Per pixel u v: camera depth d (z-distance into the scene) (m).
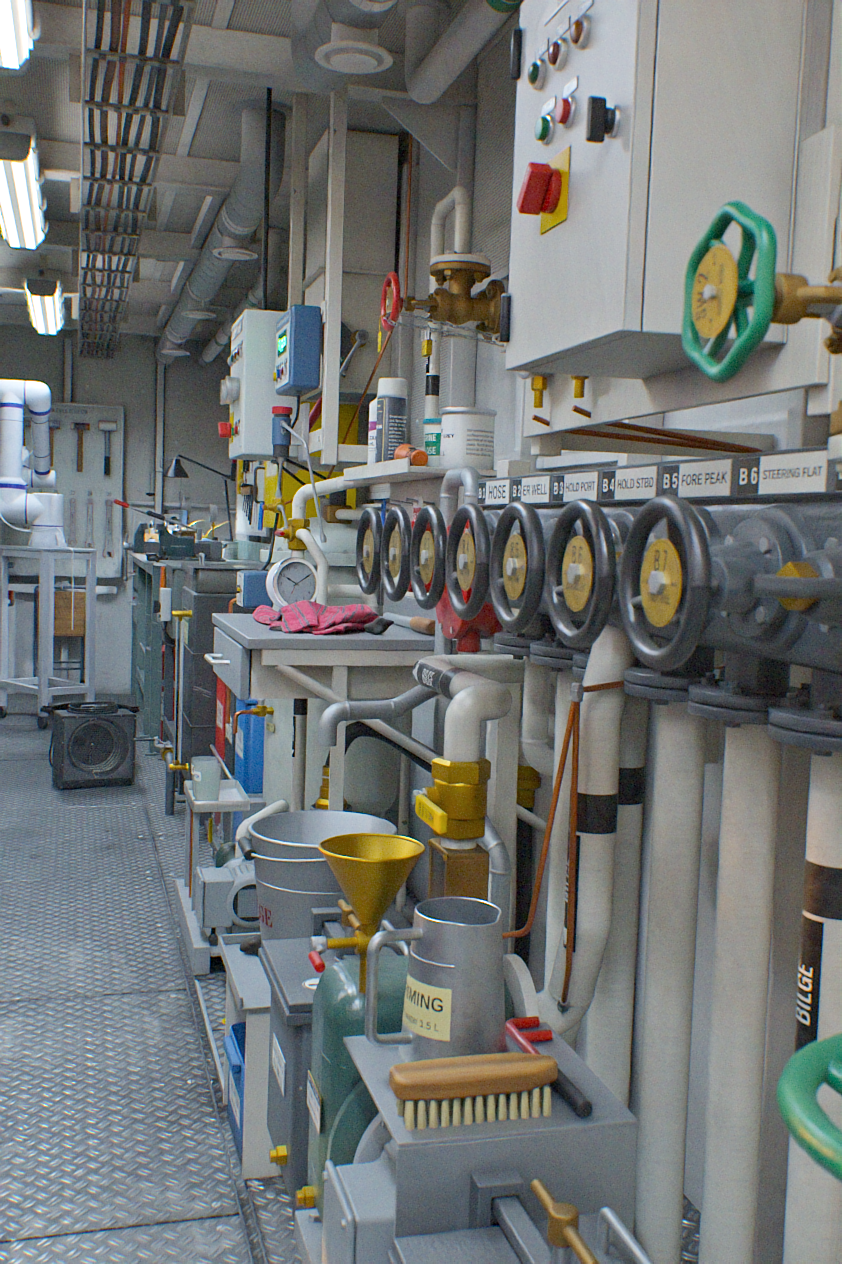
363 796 3.135
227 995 2.339
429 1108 1.233
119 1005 2.820
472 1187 1.205
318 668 2.437
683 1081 1.532
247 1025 2.071
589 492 1.585
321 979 1.614
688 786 1.498
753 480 1.203
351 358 3.721
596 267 1.122
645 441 1.633
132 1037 2.648
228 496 7.245
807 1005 1.206
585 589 1.093
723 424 2.007
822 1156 0.648
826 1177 1.205
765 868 1.346
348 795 3.147
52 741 5.162
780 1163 1.752
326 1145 1.552
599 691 1.553
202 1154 2.170
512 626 1.259
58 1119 2.279
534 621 1.959
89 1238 1.908
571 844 1.542
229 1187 2.066
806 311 0.787
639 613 1.001
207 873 3.095
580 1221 1.203
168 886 3.751
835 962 1.189
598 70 1.124
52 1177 2.080
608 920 1.582
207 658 2.606
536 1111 1.259
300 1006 1.725
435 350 3.044
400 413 2.657
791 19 1.086
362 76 3.122
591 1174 1.253
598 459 2.403
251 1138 2.089
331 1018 1.539
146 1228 1.939
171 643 5.718
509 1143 1.226
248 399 3.223
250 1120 2.086
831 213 1.058
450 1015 1.340
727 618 1.194
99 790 5.047
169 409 7.787
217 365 7.842
